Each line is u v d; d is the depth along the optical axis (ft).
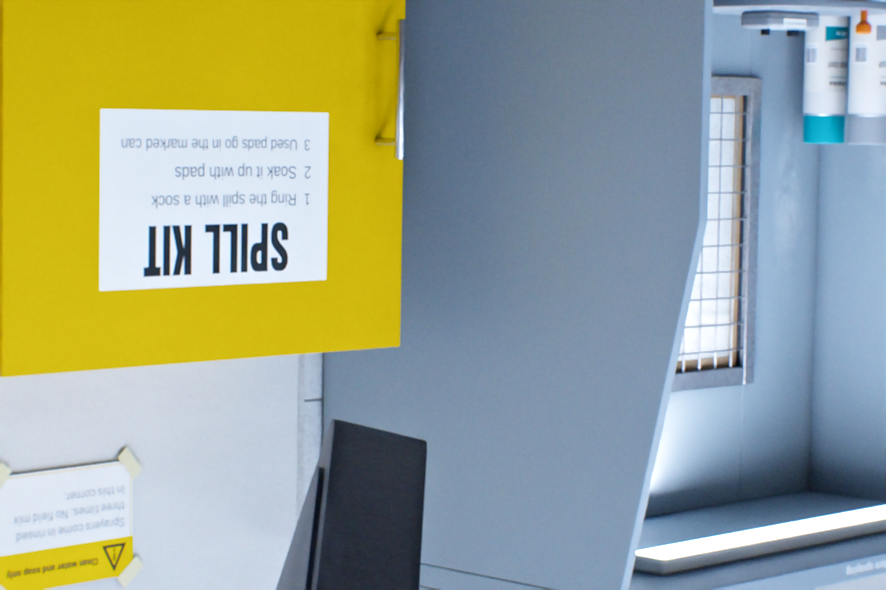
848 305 12.430
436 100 10.205
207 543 10.391
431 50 10.213
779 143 12.259
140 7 8.739
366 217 9.621
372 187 9.633
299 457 10.734
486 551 10.118
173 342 8.954
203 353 9.061
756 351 12.238
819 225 12.535
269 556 10.653
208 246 9.041
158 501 10.180
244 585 10.559
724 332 12.086
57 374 9.759
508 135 9.925
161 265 8.886
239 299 9.171
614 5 9.498
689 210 9.282
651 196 9.410
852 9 10.564
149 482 10.138
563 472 9.796
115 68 8.676
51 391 9.743
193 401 10.281
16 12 8.354
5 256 8.389
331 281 9.508
